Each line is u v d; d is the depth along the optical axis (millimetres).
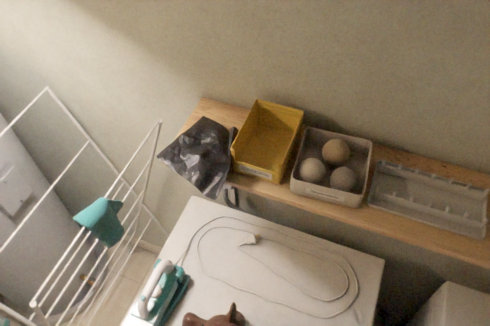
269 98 1121
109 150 1691
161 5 1020
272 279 1288
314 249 1346
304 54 969
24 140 1933
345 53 925
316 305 1236
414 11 797
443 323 1199
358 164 1052
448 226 940
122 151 1656
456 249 909
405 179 1021
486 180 1018
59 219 1884
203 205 1456
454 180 1006
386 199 977
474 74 848
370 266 1307
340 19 868
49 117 1672
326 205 984
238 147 1034
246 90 1132
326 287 1269
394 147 1084
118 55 1223
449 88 893
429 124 985
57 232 1870
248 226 1402
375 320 1813
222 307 1238
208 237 1380
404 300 1706
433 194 993
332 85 1007
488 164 1009
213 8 968
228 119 1160
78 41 1244
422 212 964
